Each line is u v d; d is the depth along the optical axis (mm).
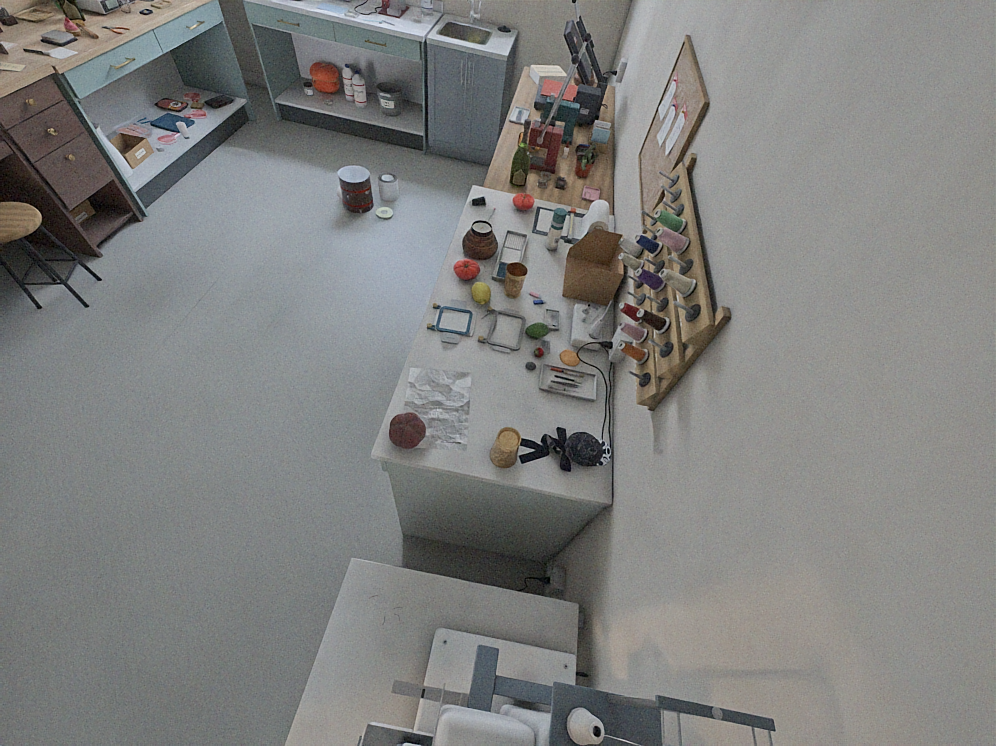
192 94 3587
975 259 403
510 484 1262
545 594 1886
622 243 1381
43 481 1915
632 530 1077
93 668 1578
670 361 968
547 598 1256
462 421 1353
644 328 1198
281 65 3755
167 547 1830
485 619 1204
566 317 1684
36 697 1516
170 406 2194
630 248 1383
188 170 3292
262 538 1899
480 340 1545
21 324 2351
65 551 1774
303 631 1724
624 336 1416
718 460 757
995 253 387
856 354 513
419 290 2911
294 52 3898
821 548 504
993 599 337
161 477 1990
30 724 1476
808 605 506
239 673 1623
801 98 742
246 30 3845
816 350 579
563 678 1082
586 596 1332
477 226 1766
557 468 1304
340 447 2190
